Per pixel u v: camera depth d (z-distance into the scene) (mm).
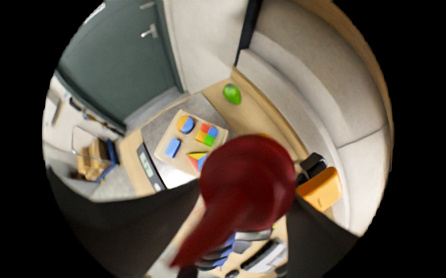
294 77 242
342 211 145
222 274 188
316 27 78
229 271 197
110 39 298
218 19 283
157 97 1335
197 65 743
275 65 272
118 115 1032
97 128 781
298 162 272
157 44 704
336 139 196
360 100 78
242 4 162
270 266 177
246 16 180
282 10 106
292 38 159
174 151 273
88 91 453
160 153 288
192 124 302
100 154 779
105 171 882
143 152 311
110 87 678
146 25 444
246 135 60
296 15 91
